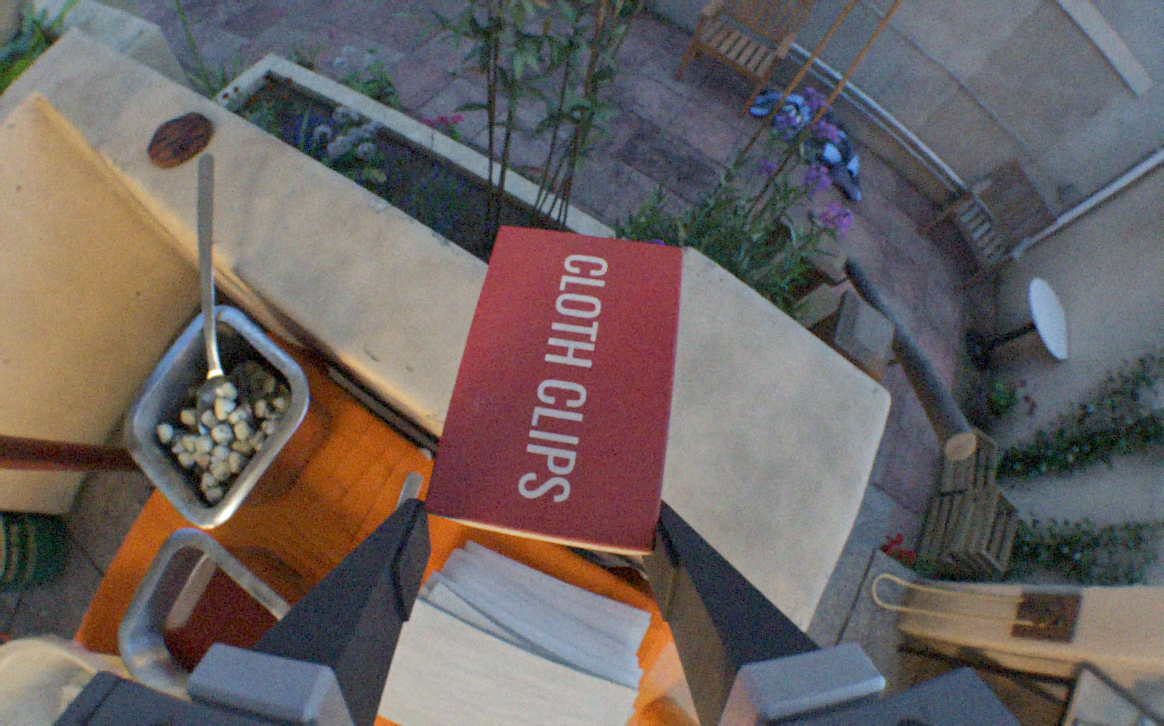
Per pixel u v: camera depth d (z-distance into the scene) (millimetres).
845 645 65
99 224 739
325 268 422
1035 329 2327
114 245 809
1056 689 893
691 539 112
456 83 2776
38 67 447
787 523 418
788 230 1619
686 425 432
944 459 2508
